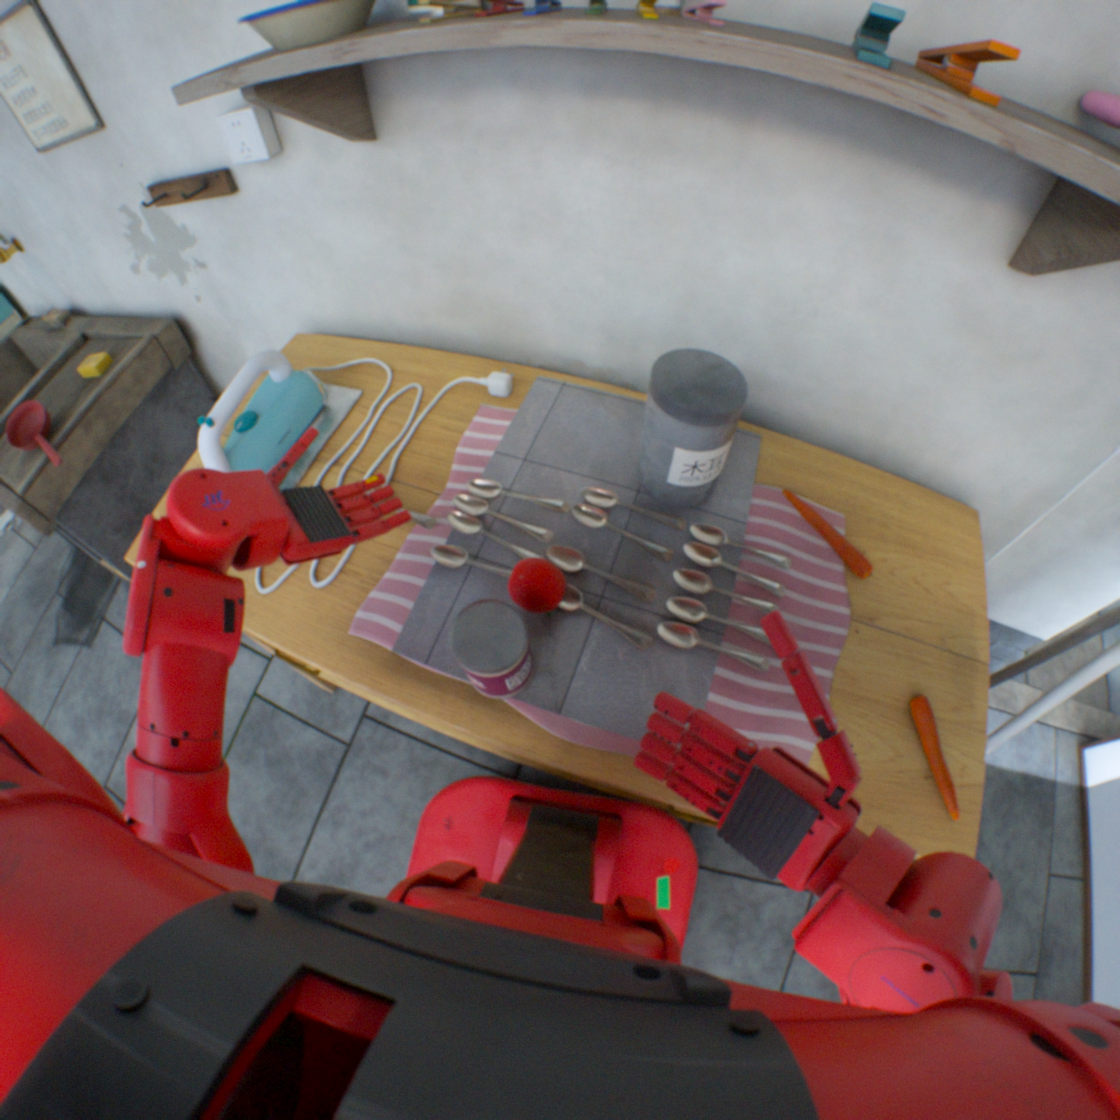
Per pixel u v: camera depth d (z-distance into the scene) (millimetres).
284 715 1313
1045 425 525
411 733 1298
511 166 541
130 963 50
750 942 1014
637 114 437
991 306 445
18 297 1131
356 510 581
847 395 665
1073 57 212
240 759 1246
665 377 541
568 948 109
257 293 875
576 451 723
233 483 401
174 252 810
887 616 598
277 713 1315
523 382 797
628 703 557
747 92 374
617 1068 55
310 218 683
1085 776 1085
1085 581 701
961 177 348
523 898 427
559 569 581
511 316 773
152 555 320
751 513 673
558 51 391
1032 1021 56
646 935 297
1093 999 758
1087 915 882
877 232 448
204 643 337
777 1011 83
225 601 350
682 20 261
